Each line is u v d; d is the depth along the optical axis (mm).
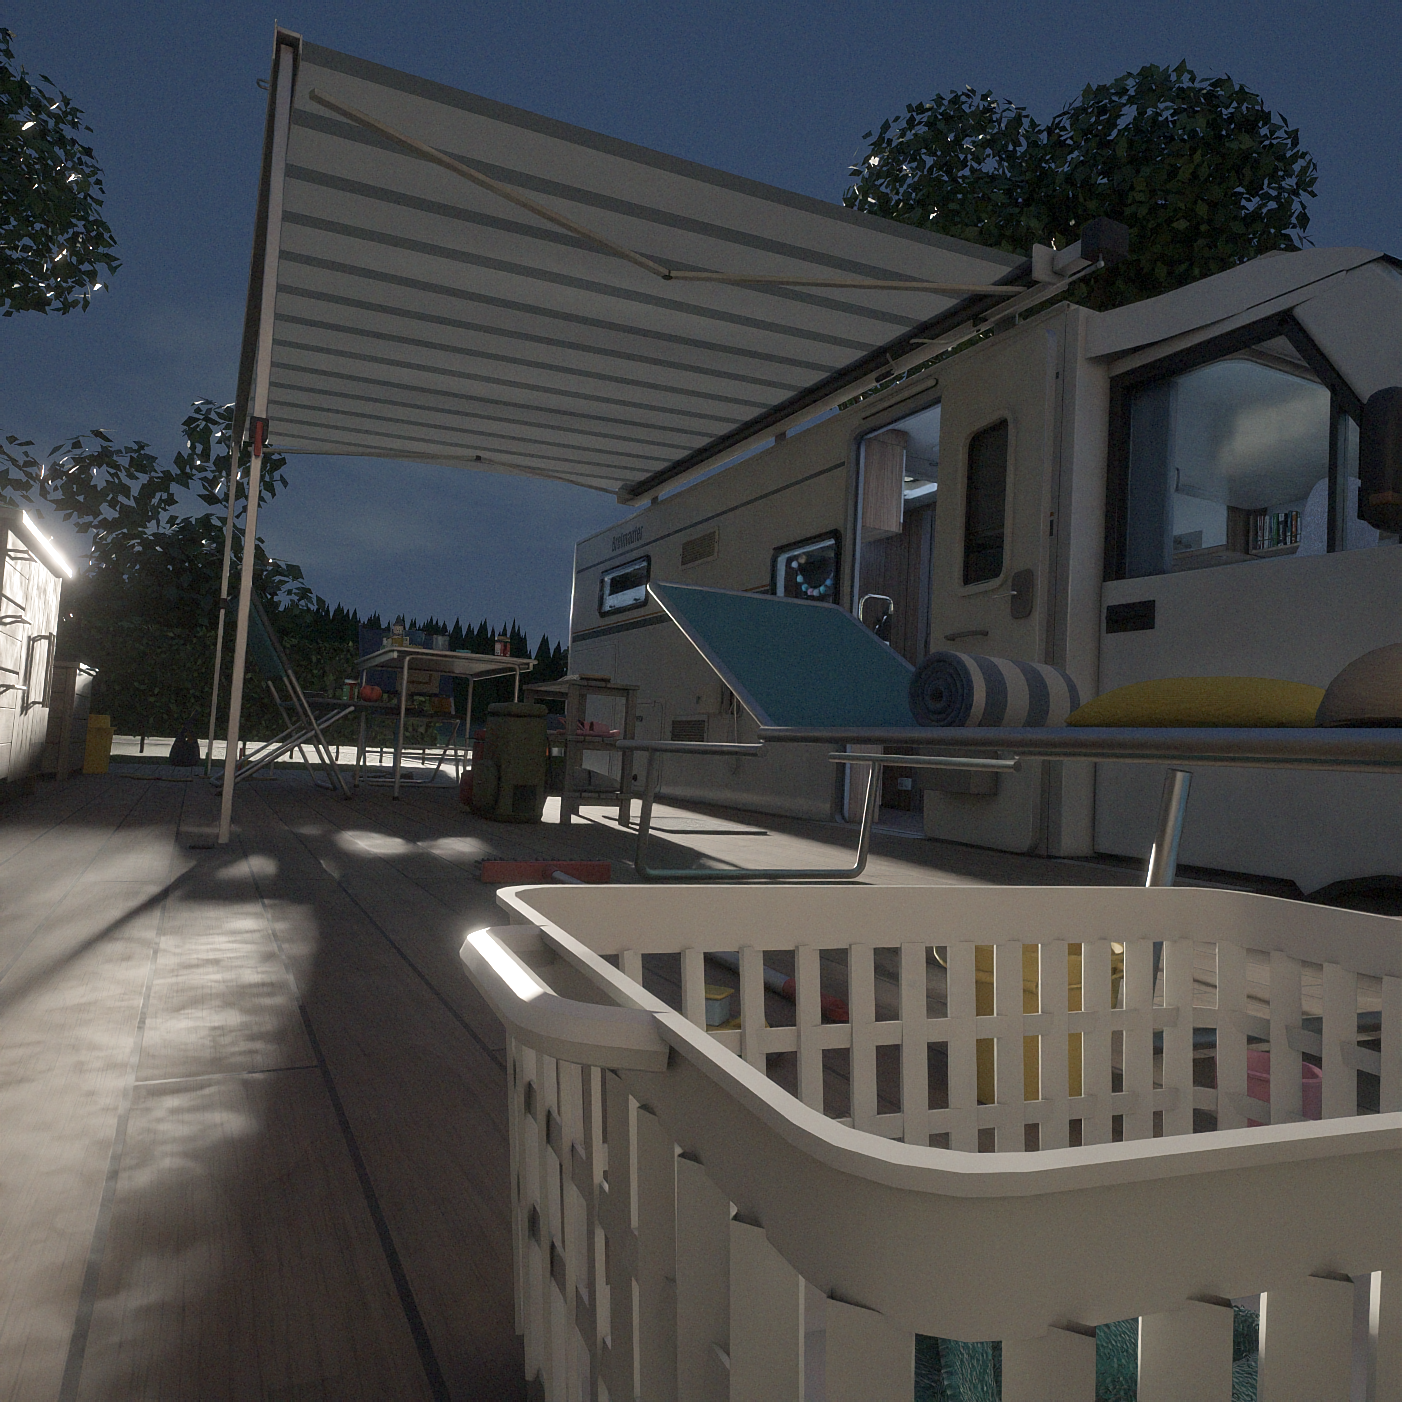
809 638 2305
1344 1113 571
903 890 571
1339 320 2938
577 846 2912
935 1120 559
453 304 4078
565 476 6824
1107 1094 603
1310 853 2882
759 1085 213
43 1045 900
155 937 1372
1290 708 1138
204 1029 967
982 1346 390
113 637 9627
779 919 538
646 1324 281
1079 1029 607
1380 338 2831
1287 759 1399
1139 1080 618
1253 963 1646
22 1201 612
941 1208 181
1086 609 3592
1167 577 3377
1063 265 3584
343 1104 790
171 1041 927
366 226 3473
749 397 5169
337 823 3243
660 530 6876
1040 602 3474
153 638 9806
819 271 3760
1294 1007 609
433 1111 784
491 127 2892
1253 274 3193
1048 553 3494
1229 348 3266
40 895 1655
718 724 5877
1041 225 11123
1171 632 3345
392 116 2852
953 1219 181
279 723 10239
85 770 5498
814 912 547
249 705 10095
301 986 1146
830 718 1909
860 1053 545
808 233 3471
